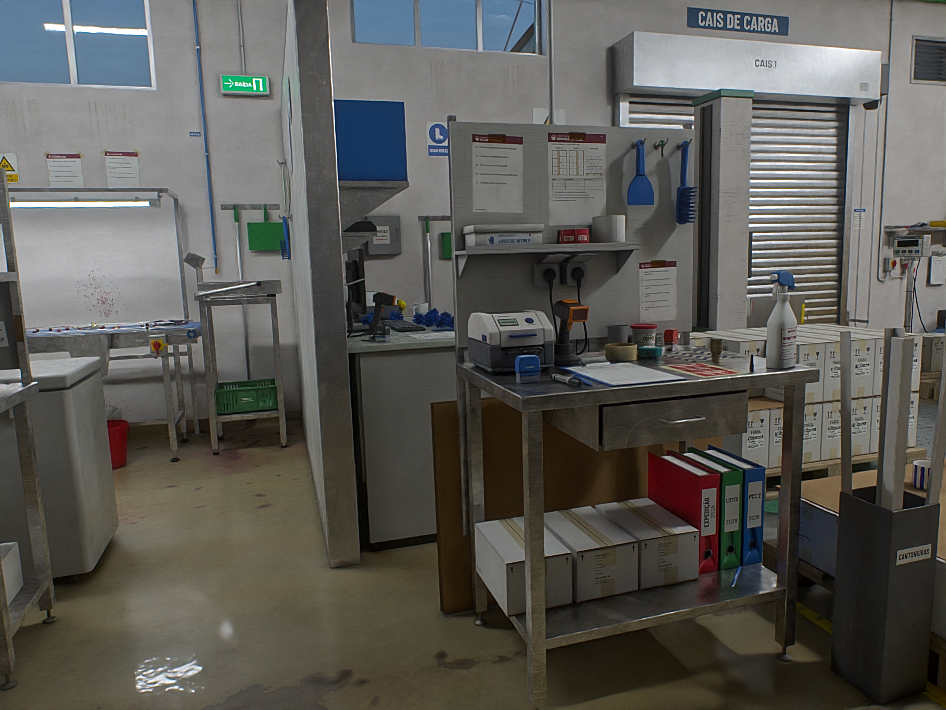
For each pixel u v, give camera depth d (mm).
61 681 1989
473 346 2025
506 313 1965
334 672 1996
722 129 4346
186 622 2304
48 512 2546
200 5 4660
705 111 4472
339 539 2676
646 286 2309
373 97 5087
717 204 4425
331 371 2581
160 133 4688
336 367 2585
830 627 2149
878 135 6561
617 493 2461
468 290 2120
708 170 4471
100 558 2840
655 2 5677
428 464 2827
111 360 4703
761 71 5660
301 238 3176
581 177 2185
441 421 2234
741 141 4400
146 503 3497
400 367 2737
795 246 6346
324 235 2508
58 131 4502
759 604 2306
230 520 3227
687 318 2376
